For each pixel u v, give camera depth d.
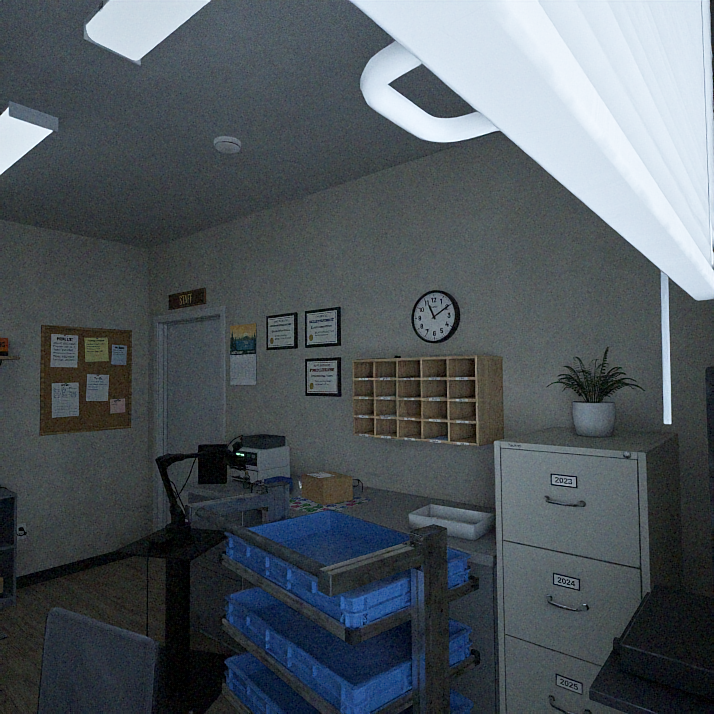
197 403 4.224
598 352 2.166
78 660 1.355
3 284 3.763
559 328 2.272
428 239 2.724
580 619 1.589
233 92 2.117
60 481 4.016
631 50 0.235
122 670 1.275
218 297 3.936
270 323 3.511
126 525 4.407
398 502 2.576
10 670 2.714
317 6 1.630
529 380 2.354
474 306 2.542
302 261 3.344
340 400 3.102
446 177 2.661
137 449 4.504
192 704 2.396
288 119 2.343
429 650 1.104
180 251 4.301
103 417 4.278
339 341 3.099
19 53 1.849
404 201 2.830
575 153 0.180
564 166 0.191
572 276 2.241
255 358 3.619
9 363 3.776
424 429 2.414
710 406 0.708
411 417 2.471
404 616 1.122
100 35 1.665
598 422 1.842
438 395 2.523
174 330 4.479
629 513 1.507
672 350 1.992
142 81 2.032
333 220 3.173
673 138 0.325
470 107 2.255
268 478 2.880
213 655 2.817
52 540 3.959
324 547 1.547
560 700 1.622
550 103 0.146
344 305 3.099
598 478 1.564
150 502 4.526
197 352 4.241
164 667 2.705
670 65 0.310
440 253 2.674
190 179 3.038
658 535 1.586
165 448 4.502
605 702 0.812
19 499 3.797
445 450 2.629
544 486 1.669
